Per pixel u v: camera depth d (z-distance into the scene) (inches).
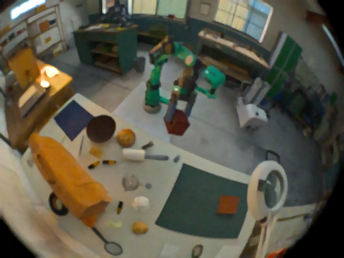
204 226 13.29
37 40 76.69
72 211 6.59
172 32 112.92
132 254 8.90
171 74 95.29
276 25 50.94
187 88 12.65
